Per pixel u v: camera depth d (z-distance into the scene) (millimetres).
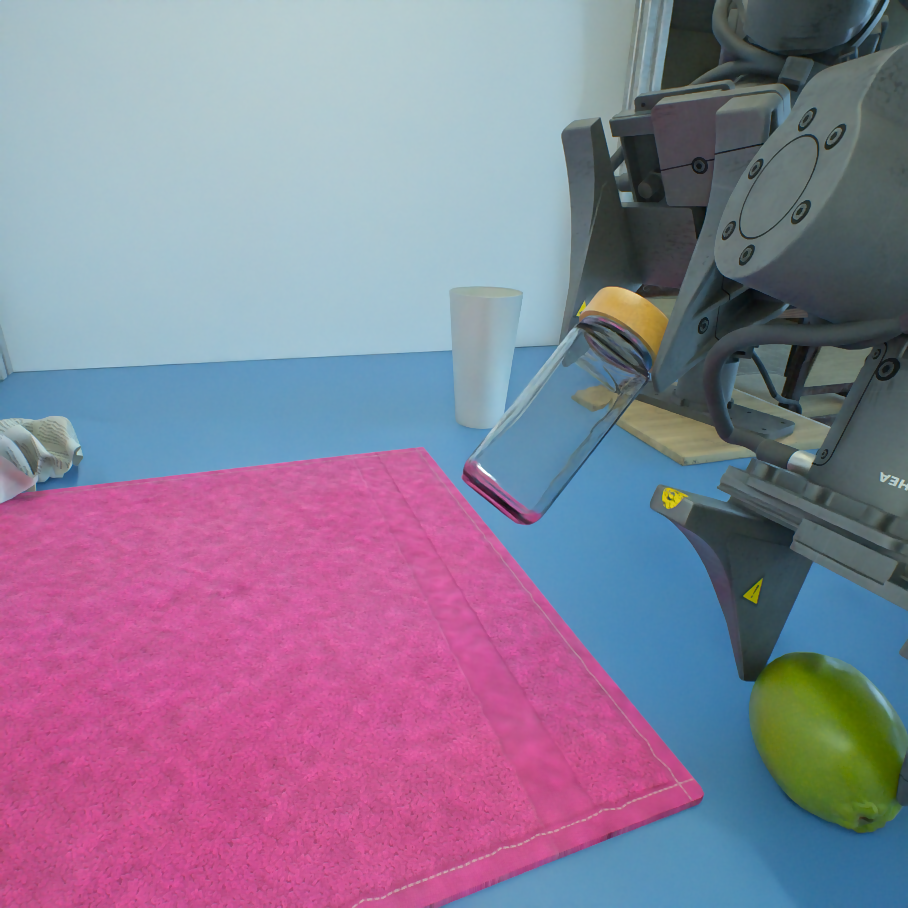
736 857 241
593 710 302
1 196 737
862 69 162
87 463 559
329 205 859
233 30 746
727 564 247
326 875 225
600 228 315
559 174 949
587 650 342
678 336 275
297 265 877
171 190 791
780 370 4345
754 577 258
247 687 309
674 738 293
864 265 168
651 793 261
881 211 159
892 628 375
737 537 243
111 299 818
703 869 236
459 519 476
